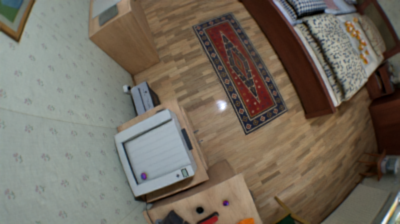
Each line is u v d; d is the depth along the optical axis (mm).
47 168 318
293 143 1547
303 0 1067
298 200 1428
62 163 404
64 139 462
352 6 1323
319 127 1563
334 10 1280
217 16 1840
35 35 343
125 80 1449
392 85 1037
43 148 330
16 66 238
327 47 1005
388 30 885
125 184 787
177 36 1800
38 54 372
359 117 1554
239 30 1788
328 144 1521
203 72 1707
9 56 195
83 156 548
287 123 1586
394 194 604
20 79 262
